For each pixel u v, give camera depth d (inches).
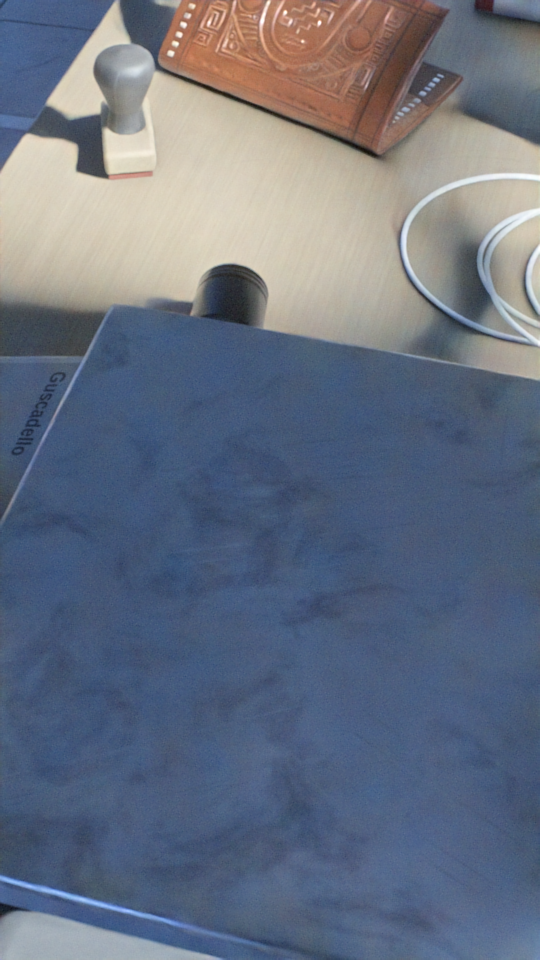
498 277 32.04
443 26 38.81
